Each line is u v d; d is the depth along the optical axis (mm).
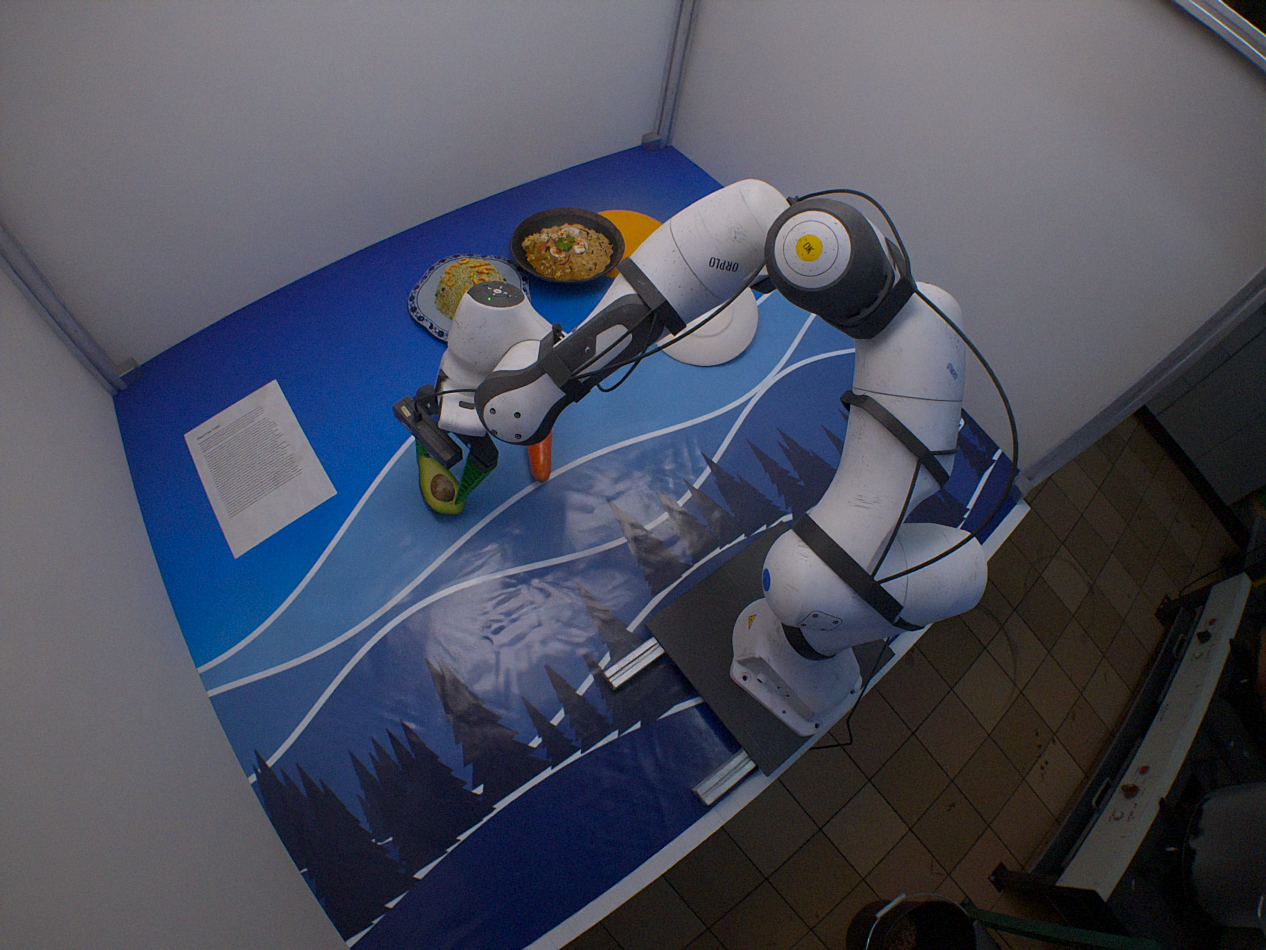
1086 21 614
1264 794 878
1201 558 2033
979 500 1119
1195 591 1769
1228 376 1823
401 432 1028
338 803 740
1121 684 1725
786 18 1027
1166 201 669
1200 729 1244
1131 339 830
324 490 958
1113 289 817
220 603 843
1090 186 761
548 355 643
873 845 1431
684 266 602
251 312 1110
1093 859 1123
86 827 356
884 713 1612
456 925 686
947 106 888
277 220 1019
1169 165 637
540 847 756
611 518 1005
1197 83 537
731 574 947
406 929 672
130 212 786
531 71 1120
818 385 1194
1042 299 942
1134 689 1720
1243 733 1246
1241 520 2008
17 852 262
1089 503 2073
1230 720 1263
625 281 621
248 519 914
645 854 768
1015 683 1693
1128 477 2169
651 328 615
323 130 938
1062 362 968
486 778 792
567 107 1261
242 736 757
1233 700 1491
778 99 1172
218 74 723
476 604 909
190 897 430
